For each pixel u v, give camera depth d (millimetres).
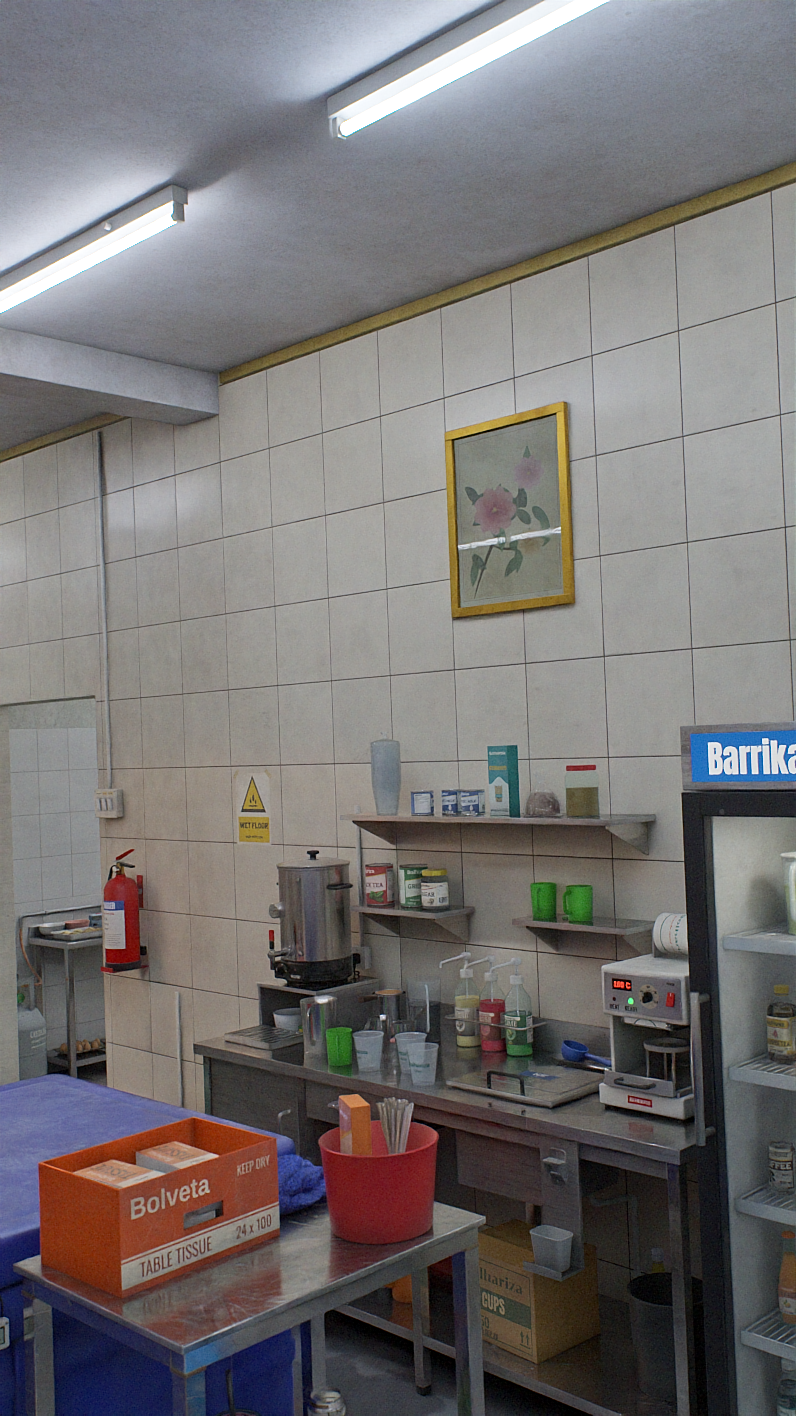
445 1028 4413
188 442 5415
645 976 3405
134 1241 1906
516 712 4208
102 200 3581
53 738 7783
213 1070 4388
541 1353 3538
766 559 3587
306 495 4906
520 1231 3831
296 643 4955
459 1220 2140
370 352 4660
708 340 3708
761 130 3314
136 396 4987
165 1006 5567
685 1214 3134
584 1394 3357
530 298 4152
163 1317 1817
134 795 5713
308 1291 1885
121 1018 5799
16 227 3742
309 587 4900
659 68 2986
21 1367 2105
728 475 3667
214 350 4955
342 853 4788
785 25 2827
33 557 6284
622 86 3062
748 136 3344
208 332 4740
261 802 5105
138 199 3583
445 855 4431
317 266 4129
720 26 2820
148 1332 1780
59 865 7775
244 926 5189
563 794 4080
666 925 3555
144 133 3204
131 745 5725
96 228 3743
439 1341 3682
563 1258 3281
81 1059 7379
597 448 3977
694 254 3736
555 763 4100
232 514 5217
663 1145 3132
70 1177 1974
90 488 5931
